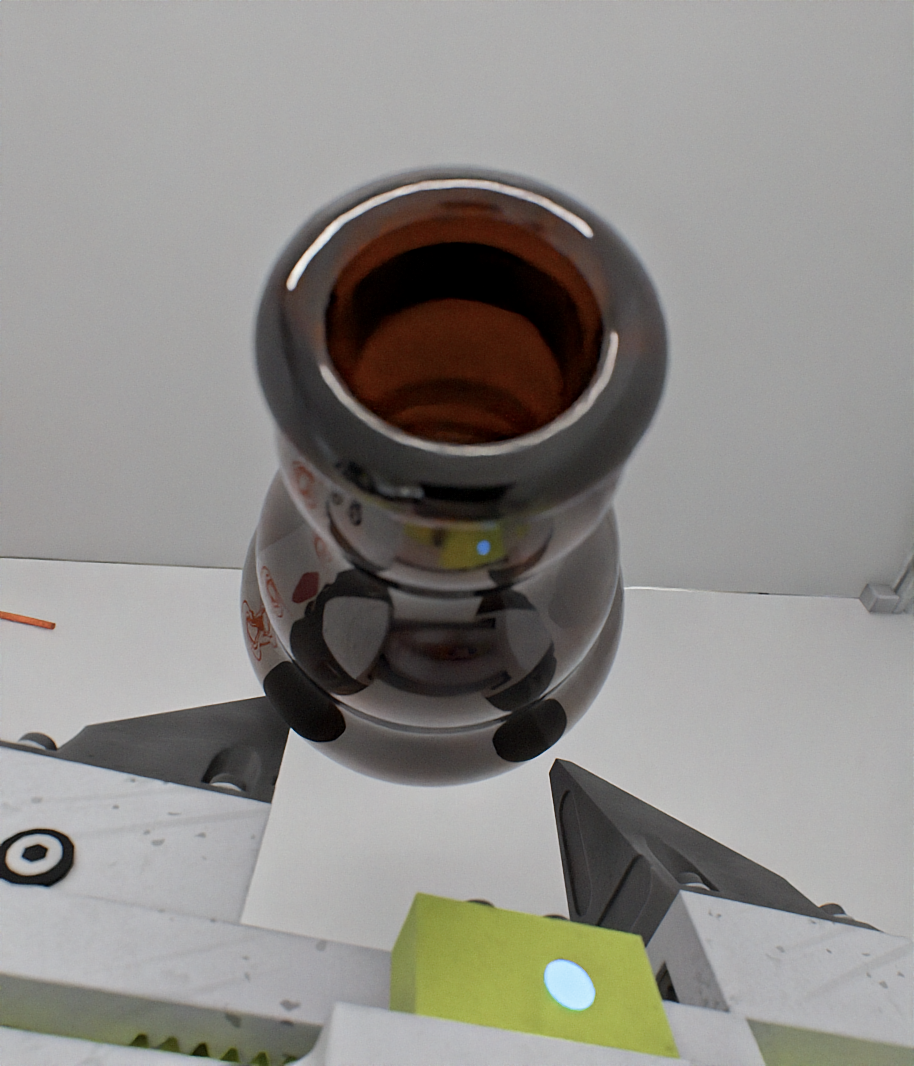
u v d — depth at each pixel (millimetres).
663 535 550
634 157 393
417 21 352
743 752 454
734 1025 92
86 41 350
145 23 347
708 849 141
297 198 397
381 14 350
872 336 462
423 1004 71
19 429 471
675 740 456
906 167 403
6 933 74
